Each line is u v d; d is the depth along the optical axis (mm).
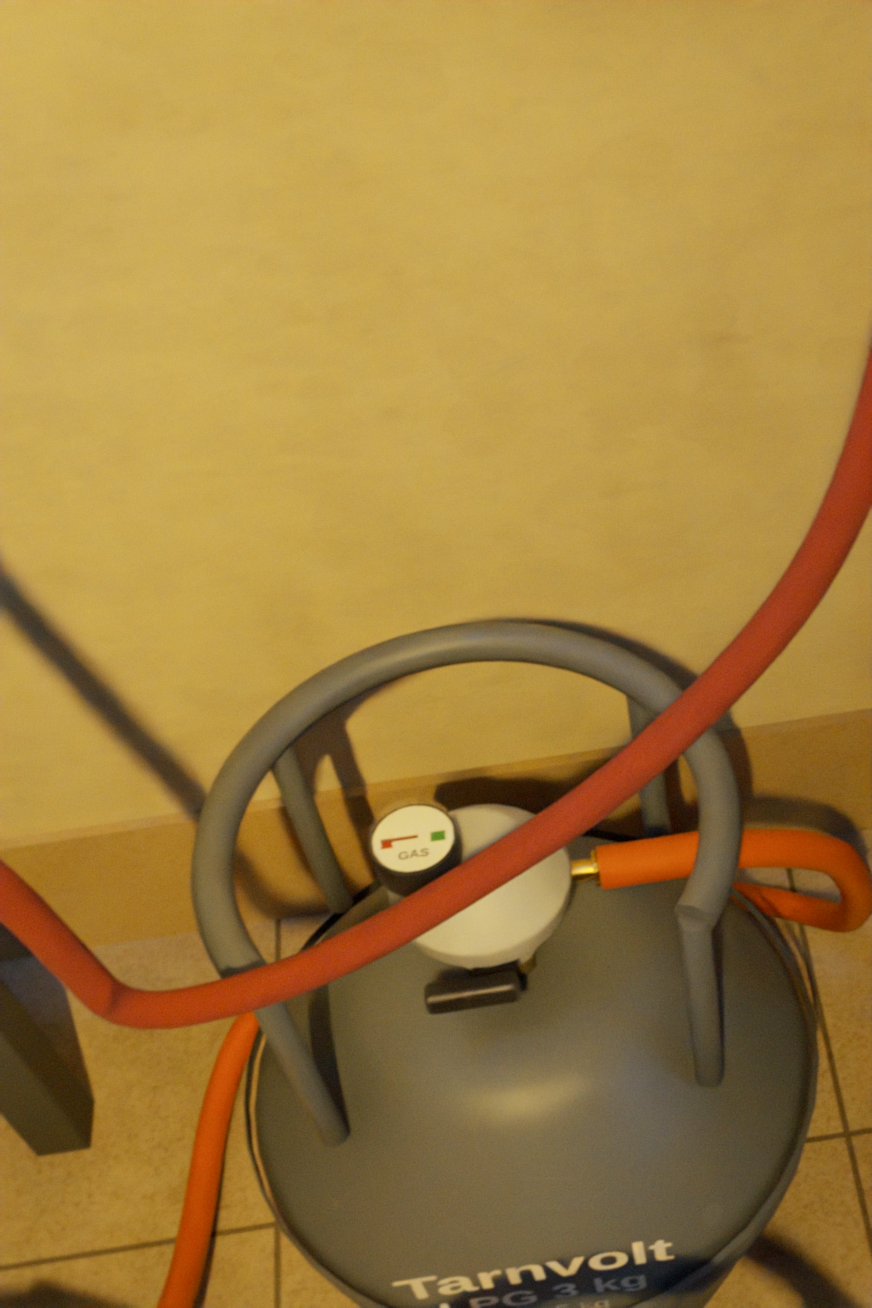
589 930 691
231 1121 892
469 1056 661
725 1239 699
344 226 629
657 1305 693
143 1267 846
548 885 626
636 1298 686
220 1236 853
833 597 828
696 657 849
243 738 639
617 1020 669
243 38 568
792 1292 816
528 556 777
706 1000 620
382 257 642
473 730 870
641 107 608
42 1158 886
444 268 650
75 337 651
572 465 737
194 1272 796
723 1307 814
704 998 618
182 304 646
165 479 712
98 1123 896
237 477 717
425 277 652
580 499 754
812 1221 837
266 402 688
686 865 639
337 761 874
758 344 699
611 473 744
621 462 740
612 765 500
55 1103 845
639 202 639
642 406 717
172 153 597
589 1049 662
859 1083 881
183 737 843
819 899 890
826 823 968
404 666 662
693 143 622
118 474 707
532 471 737
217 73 576
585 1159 664
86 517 723
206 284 641
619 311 677
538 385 700
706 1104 689
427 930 530
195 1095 903
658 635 832
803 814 958
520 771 891
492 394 701
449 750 880
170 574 755
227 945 581
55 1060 853
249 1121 749
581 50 588
